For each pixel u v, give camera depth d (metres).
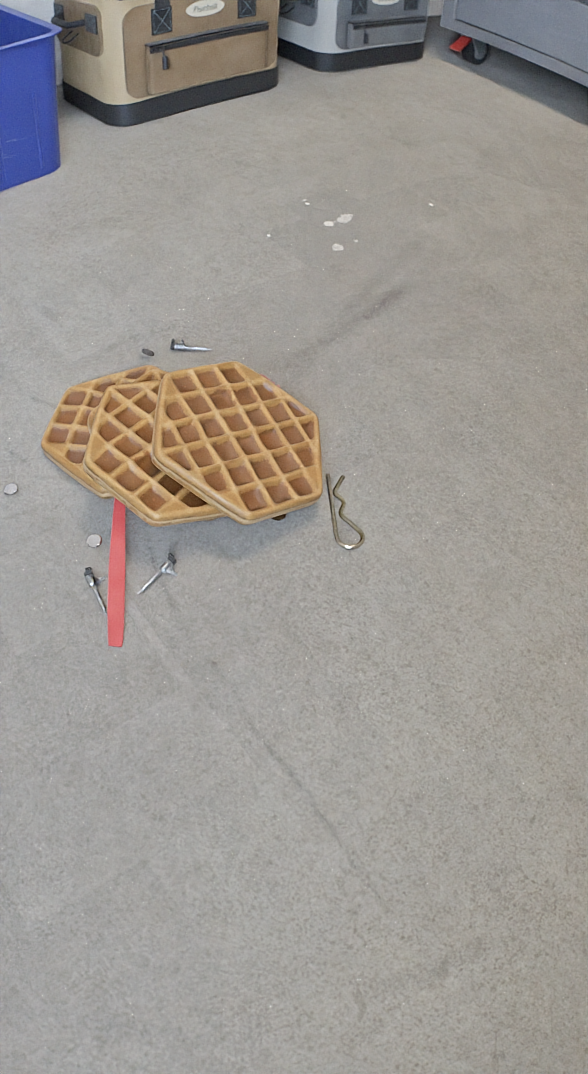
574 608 0.726
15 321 0.972
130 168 1.253
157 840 0.577
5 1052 0.455
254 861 0.570
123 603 0.703
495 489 0.817
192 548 0.755
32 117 1.136
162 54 1.269
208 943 0.526
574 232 1.176
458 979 0.512
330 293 1.022
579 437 0.872
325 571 0.744
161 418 0.730
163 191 1.197
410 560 0.756
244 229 1.121
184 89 1.380
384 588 0.735
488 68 1.707
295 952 0.525
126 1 1.168
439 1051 0.475
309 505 0.769
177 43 1.269
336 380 0.912
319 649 0.692
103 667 0.671
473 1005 0.498
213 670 0.675
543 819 0.595
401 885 0.561
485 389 0.915
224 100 1.459
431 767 0.624
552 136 1.440
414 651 0.693
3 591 0.715
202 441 0.737
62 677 0.662
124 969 0.508
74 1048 0.464
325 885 0.560
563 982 0.506
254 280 1.036
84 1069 0.454
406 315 0.999
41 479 0.803
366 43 1.513
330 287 1.031
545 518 0.794
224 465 0.732
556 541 0.776
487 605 0.726
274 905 0.548
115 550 0.723
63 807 0.588
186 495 0.730
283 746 0.633
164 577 0.733
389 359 0.941
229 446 0.753
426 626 0.710
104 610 0.703
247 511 0.714
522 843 0.582
